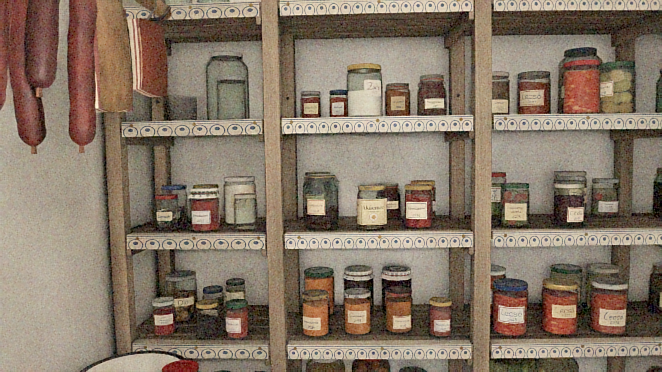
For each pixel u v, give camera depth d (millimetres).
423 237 1177
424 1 1137
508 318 1225
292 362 1510
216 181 1519
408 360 1538
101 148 1192
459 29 1240
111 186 1197
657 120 1135
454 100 1433
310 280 1406
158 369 1140
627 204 1436
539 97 1321
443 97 1206
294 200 1473
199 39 1447
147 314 1443
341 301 1532
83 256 1105
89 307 1125
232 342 1229
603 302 1225
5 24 509
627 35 1348
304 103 1381
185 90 1503
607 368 1506
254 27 1324
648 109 1453
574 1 1123
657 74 1444
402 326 1262
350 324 1264
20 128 667
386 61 1473
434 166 1490
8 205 860
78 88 675
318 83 1486
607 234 1159
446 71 1468
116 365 1122
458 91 1431
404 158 1492
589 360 1516
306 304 1272
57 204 1009
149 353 1158
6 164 856
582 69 1243
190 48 1493
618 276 1452
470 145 1482
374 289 1525
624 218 1356
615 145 1454
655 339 1184
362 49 1473
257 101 1497
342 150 1498
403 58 1470
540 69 1457
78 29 671
